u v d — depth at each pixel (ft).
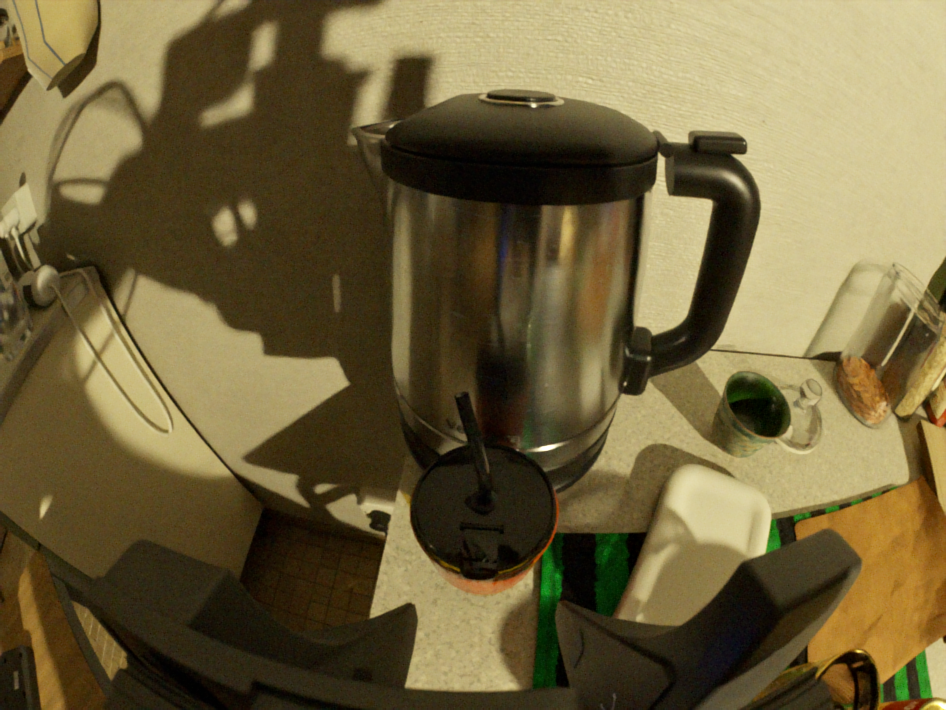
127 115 0.735
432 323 0.560
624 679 0.185
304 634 0.204
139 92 0.685
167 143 0.841
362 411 1.663
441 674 0.555
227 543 2.269
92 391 1.205
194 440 2.042
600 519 0.794
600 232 0.449
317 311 1.284
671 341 0.714
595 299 0.508
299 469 2.221
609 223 0.447
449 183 0.420
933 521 0.438
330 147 0.881
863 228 0.752
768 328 1.103
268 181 0.953
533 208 0.419
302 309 1.285
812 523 0.672
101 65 0.546
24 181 0.786
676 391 1.053
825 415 0.937
